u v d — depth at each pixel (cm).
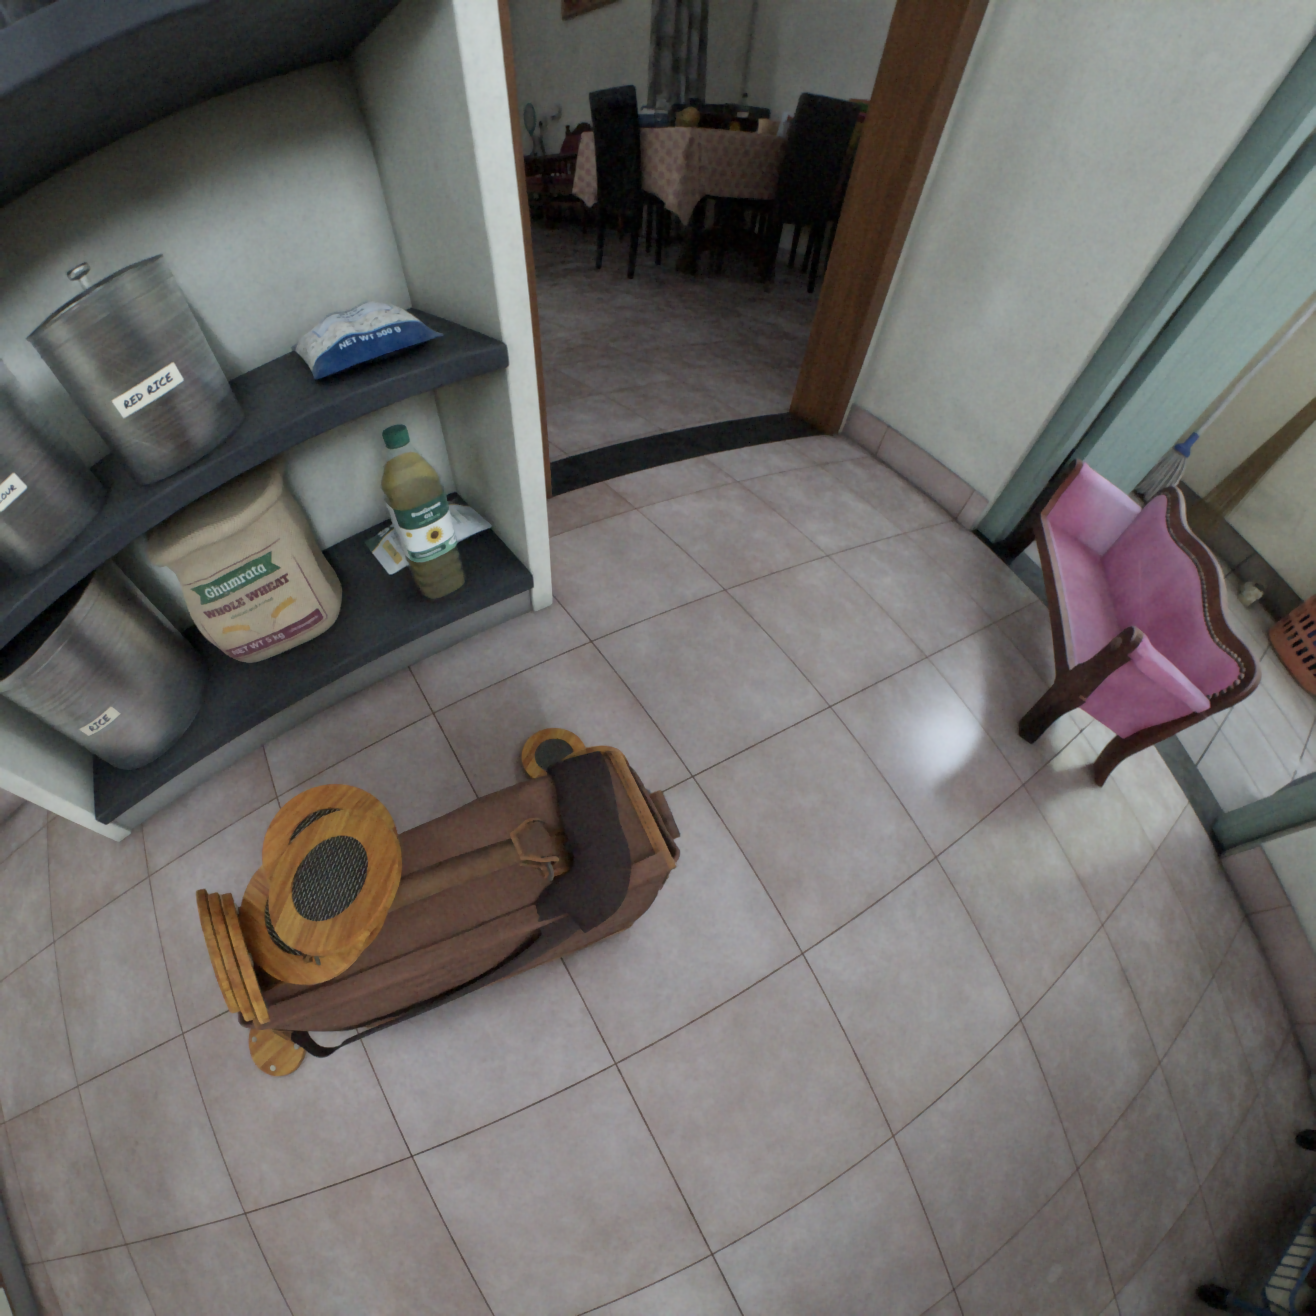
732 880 64.6
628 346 119.6
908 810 63.3
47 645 46.1
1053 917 54.0
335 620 74.2
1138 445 46.9
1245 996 38.9
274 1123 63.0
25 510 31.8
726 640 76.0
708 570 81.2
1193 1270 28.3
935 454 74.5
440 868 28.5
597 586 82.8
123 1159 63.7
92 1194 62.3
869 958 58.5
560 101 153.6
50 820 87.4
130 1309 55.3
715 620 77.5
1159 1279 30.4
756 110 89.2
